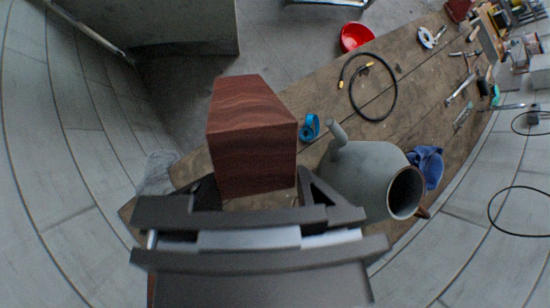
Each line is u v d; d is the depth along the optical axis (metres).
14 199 0.123
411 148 0.630
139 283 0.376
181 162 0.495
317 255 0.061
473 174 0.616
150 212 0.070
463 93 0.694
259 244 0.067
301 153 0.555
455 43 0.685
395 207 0.441
